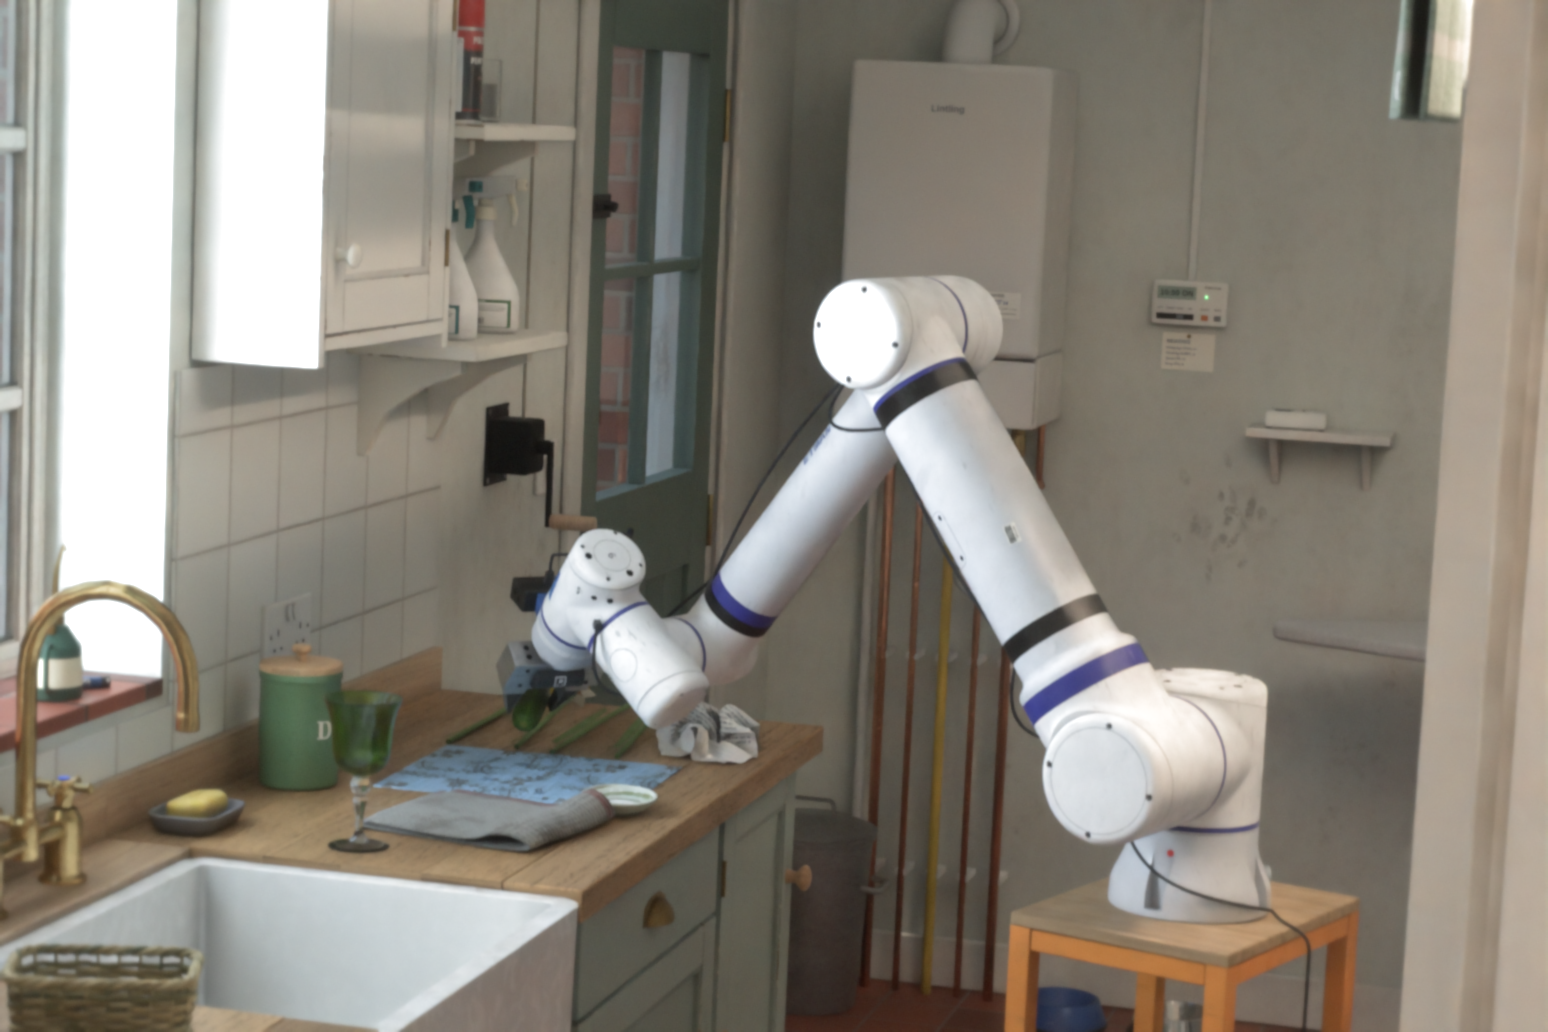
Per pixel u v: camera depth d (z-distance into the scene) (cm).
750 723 451.6
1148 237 652.4
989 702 671.4
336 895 375.9
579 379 544.3
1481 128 149.2
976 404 392.3
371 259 414.5
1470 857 145.2
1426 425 641.9
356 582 458.6
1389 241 640.0
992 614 388.9
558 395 539.5
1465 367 150.6
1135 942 386.2
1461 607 151.8
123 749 391.5
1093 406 659.0
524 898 370.1
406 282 424.3
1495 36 148.6
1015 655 387.4
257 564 425.3
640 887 405.2
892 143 633.4
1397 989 654.1
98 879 365.8
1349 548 648.5
